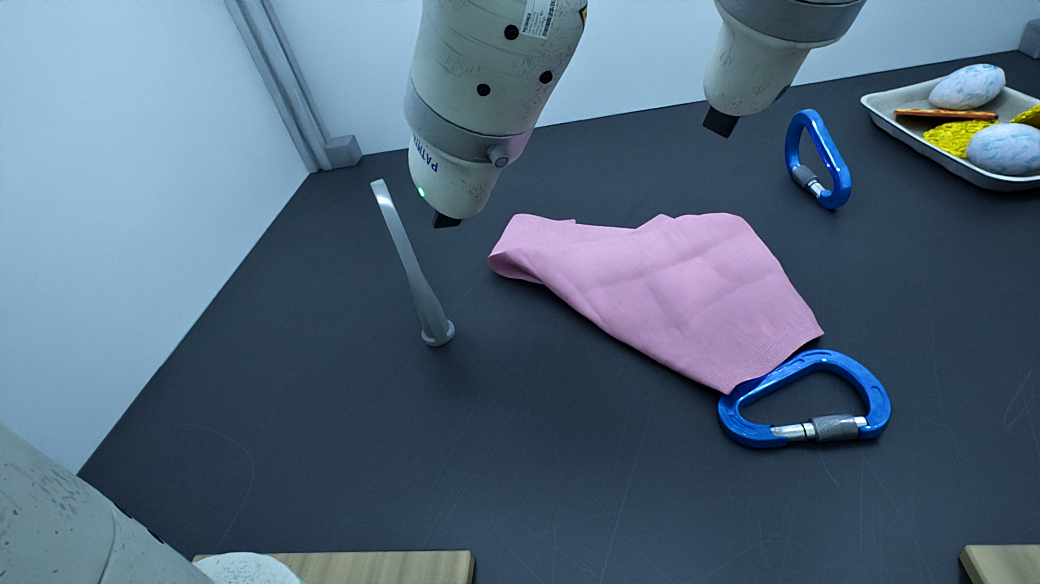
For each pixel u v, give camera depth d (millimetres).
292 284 625
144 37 578
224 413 485
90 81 512
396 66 781
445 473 393
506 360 467
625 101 788
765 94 327
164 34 604
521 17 245
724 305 446
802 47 294
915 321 414
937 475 326
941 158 541
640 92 779
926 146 553
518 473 381
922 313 418
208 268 633
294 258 668
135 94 559
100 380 493
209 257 636
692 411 392
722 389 380
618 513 346
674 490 350
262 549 376
